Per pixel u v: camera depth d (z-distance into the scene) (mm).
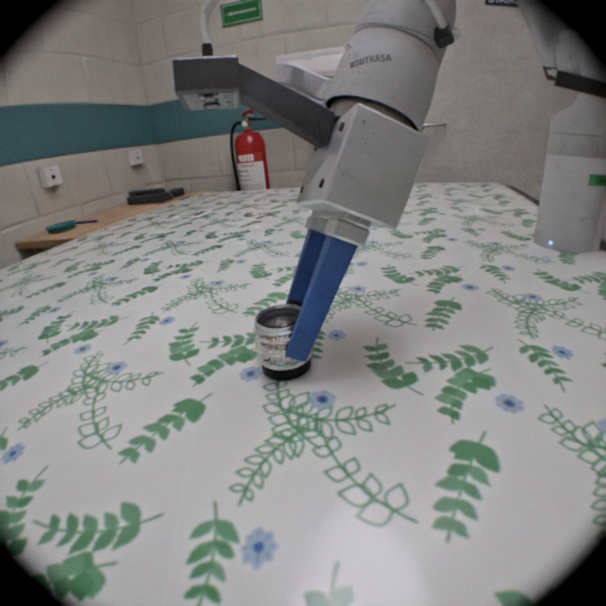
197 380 282
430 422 220
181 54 1518
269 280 469
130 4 1436
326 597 133
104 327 383
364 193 202
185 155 1748
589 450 180
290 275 479
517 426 207
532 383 240
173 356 317
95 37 1277
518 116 1401
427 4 189
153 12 1443
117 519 172
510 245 518
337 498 178
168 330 364
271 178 1698
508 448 193
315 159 268
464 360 274
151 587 139
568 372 245
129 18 1449
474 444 199
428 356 284
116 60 1422
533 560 133
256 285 457
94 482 195
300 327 242
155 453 215
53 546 155
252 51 1445
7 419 248
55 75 1126
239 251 607
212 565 149
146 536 163
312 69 1239
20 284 563
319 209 264
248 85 212
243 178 1563
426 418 223
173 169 1800
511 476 176
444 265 464
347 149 194
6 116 965
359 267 484
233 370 290
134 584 140
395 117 216
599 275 394
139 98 1601
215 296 435
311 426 226
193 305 416
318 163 249
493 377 252
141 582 141
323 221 283
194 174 1785
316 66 1231
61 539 159
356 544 154
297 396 254
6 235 1024
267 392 261
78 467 205
